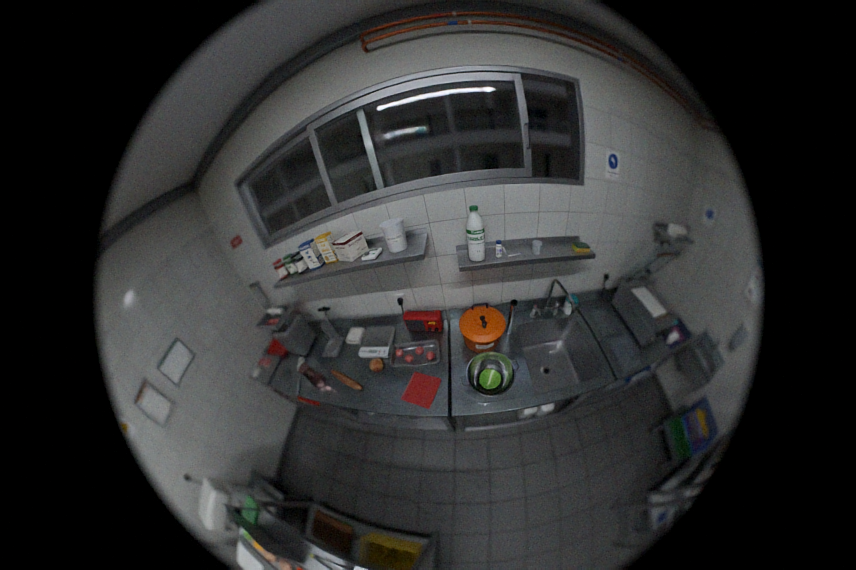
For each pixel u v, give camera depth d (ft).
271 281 3.948
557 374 3.355
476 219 2.359
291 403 5.121
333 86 1.360
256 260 3.494
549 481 2.524
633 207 1.983
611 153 1.523
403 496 3.054
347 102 1.608
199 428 1.362
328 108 1.614
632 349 2.204
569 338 3.618
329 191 2.582
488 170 2.294
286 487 2.817
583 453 2.704
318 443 4.412
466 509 2.550
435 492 3.086
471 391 2.796
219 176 1.886
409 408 2.756
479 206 2.638
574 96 1.166
